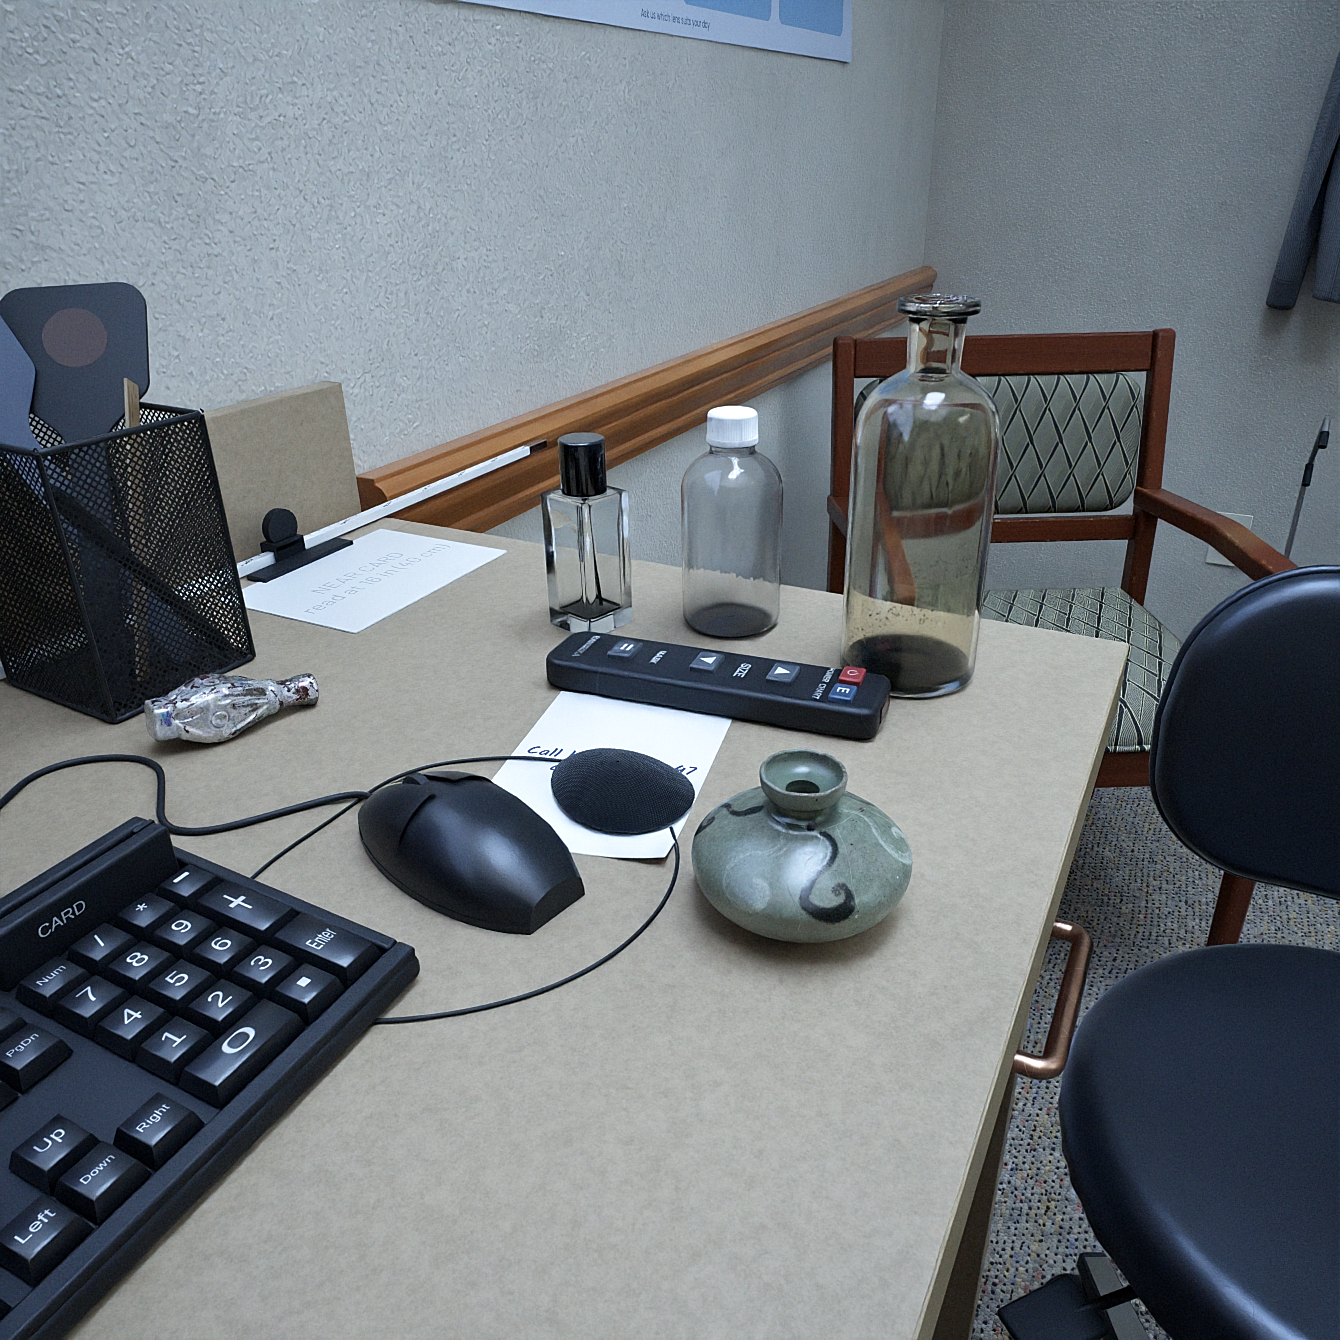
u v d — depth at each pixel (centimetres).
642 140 120.6
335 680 61.0
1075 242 215.6
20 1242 27.4
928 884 43.3
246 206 75.6
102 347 59.1
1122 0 196.0
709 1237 29.5
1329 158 181.8
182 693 53.5
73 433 58.5
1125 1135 63.9
